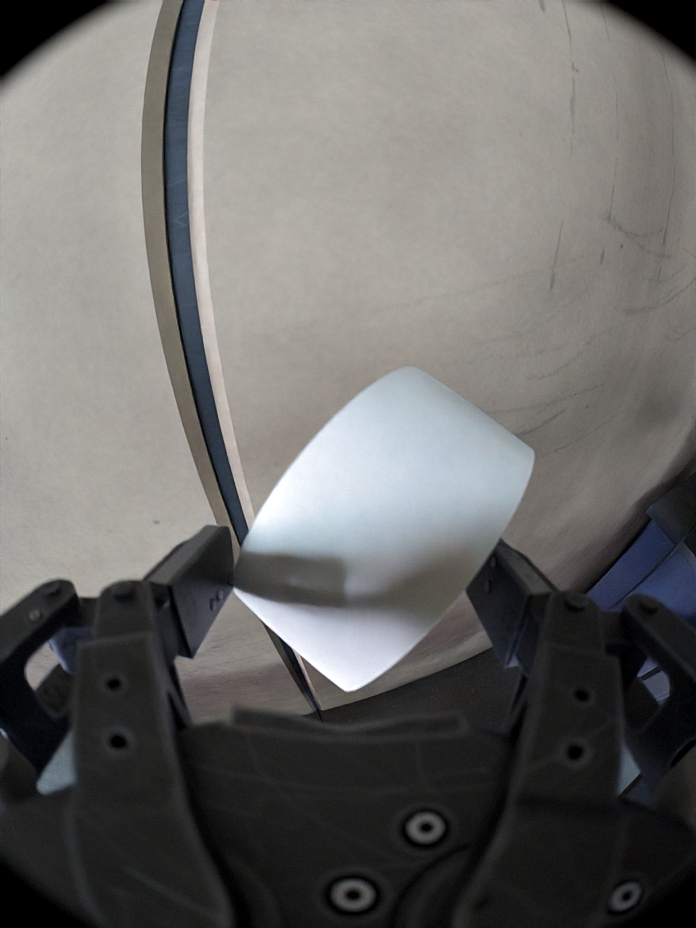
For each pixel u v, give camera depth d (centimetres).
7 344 9.1
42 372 11.0
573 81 6.6
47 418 12.5
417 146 10.3
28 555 16.9
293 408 18.2
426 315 16.9
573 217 14.3
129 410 14.6
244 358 15.3
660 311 22.3
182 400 15.8
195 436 17.5
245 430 18.0
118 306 11.2
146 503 18.6
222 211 10.3
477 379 21.1
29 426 12.1
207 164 8.6
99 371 12.6
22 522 15.1
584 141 10.1
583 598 5.2
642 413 33.6
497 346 19.7
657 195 12.9
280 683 51.0
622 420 32.3
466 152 10.8
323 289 14.3
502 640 6.8
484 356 20.0
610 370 25.4
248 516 22.9
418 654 65.0
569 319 19.9
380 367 18.3
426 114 9.1
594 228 15.0
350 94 7.8
